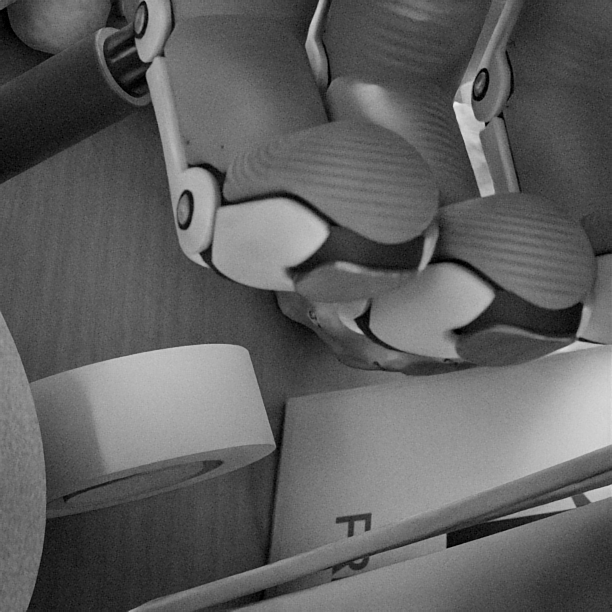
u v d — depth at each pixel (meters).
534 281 0.100
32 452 0.182
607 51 0.135
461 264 0.104
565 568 0.136
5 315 0.266
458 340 0.105
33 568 0.171
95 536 0.258
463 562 0.150
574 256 0.102
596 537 0.139
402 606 0.147
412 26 0.133
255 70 0.119
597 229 0.114
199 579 0.280
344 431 0.328
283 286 0.107
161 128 0.124
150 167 0.340
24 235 0.283
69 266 0.292
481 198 0.108
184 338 0.318
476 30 0.138
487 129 0.141
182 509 0.286
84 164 0.315
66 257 0.292
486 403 0.320
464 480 0.303
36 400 0.214
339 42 0.136
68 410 0.212
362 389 0.338
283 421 0.340
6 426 0.180
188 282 0.331
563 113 0.133
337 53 0.136
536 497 0.169
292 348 0.361
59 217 0.297
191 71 0.121
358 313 0.118
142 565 0.266
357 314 0.118
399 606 0.147
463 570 0.148
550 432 0.306
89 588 0.249
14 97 0.198
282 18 0.127
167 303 0.319
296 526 0.308
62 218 0.298
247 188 0.105
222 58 0.121
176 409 0.215
